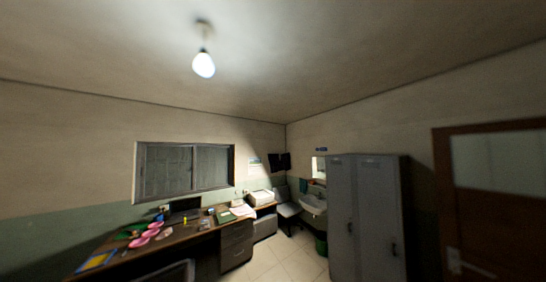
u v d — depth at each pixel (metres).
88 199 1.202
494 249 0.609
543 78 0.680
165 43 0.686
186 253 1.622
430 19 0.574
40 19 0.557
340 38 0.666
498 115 0.782
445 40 0.685
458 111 0.905
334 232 1.244
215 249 1.696
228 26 0.597
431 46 0.724
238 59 0.810
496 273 0.597
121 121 1.353
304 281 1.267
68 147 1.152
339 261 1.194
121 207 1.321
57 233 1.097
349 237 1.118
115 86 1.123
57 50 0.725
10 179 0.991
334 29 0.617
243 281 1.273
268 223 1.917
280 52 0.756
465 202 0.679
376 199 0.950
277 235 1.967
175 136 1.623
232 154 2.112
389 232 0.881
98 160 1.249
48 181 1.085
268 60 0.822
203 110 1.790
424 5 0.518
